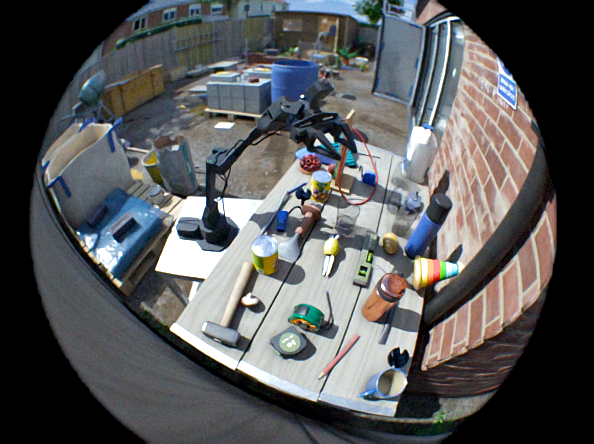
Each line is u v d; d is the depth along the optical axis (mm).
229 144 2700
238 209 1188
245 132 2911
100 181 1590
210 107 3139
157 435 61
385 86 4185
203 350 562
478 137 710
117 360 150
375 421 926
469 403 829
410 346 579
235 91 2814
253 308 662
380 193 1023
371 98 4251
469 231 678
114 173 1725
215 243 1032
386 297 524
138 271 1501
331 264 747
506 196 457
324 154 499
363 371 539
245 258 777
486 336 360
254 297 663
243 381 1108
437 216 628
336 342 600
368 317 631
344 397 490
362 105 3866
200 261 976
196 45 5832
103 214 1486
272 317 647
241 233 845
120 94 3396
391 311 646
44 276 101
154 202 1776
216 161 726
